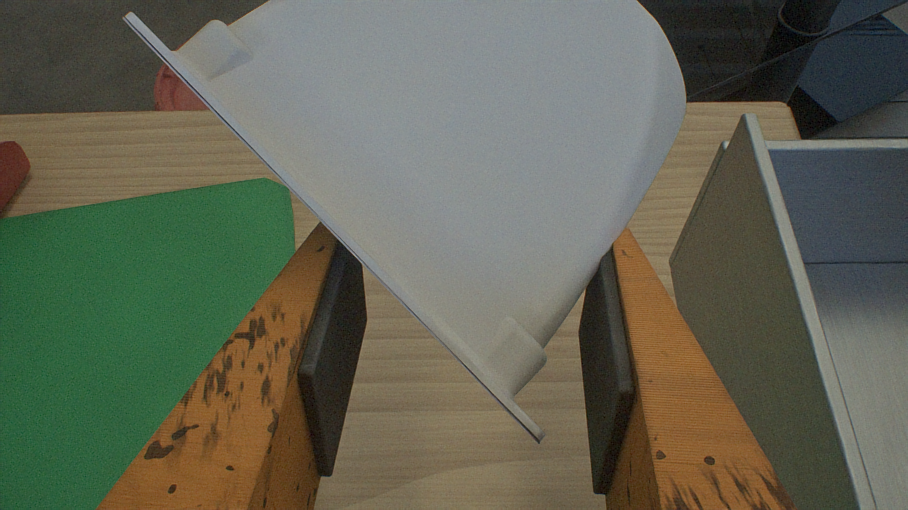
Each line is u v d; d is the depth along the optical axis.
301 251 0.102
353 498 0.353
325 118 0.097
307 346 0.088
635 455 0.082
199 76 0.095
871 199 0.207
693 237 0.215
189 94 1.352
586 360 0.111
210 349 0.394
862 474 0.126
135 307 0.410
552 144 0.103
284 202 0.449
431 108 0.100
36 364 0.391
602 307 0.099
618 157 0.104
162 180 0.468
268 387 0.081
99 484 0.354
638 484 0.080
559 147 0.103
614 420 0.087
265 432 0.076
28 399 0.380
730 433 0.077
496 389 0.090
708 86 1.101
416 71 0.101
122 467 0.358
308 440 0.093
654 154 0.109
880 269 0.235
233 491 0.070
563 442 0.366
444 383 0.385
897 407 0.209
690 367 0.085
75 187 0.466
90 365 0.390
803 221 0.217
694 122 0.486
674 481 0.072
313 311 0.092
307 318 0.090
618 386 0.084
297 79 0.097
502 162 0.101
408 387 0.384
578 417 0.373
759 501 0.070
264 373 0.083
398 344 0.399
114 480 0.355
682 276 0.226
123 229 0.441
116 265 0.426
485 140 0.101
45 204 0.459
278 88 0.097
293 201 0.456
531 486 0.354
